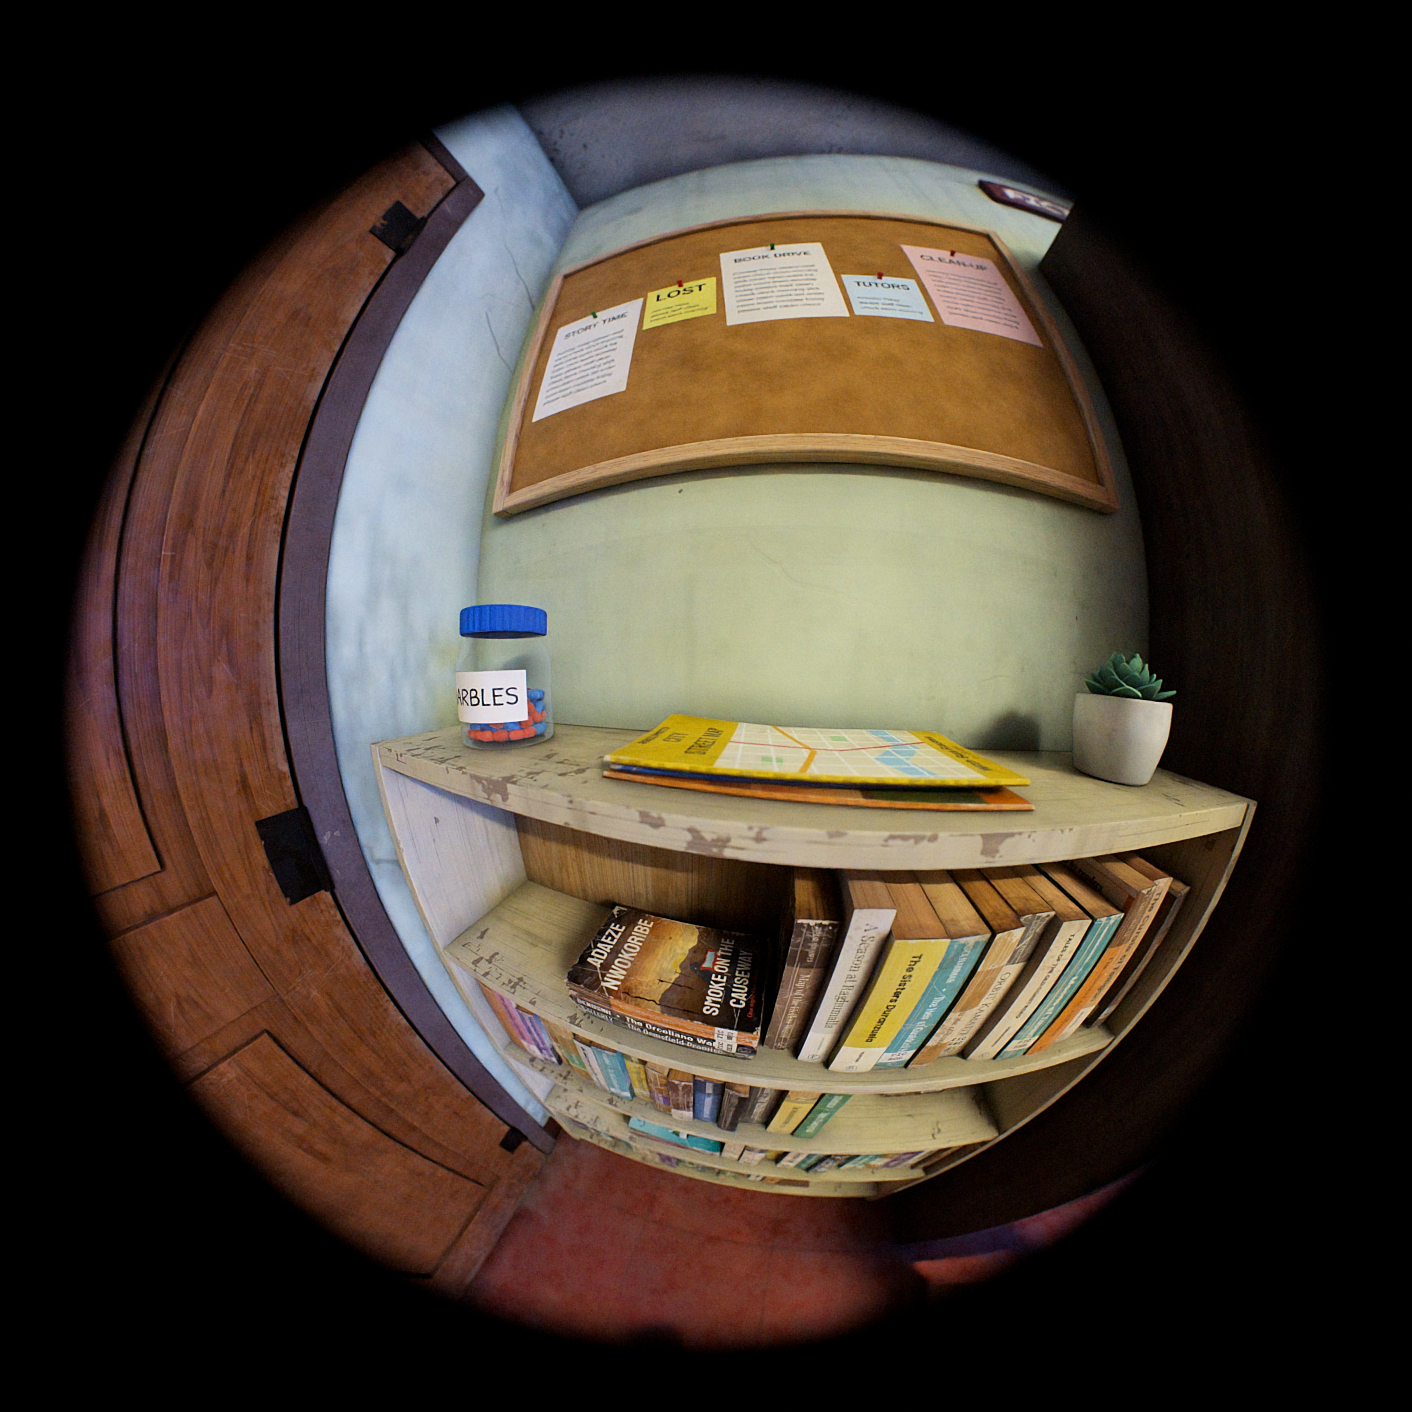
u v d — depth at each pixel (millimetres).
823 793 150
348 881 189
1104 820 85
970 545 218
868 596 254
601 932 264
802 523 259
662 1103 230
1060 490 162
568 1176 275
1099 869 116
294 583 140
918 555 235
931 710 253
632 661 320
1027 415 155
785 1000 175
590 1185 263
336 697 200
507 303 229
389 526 225
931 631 243
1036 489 178
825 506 250
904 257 131
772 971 254
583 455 285
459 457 283
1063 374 119
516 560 342
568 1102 336
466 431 278
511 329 263
